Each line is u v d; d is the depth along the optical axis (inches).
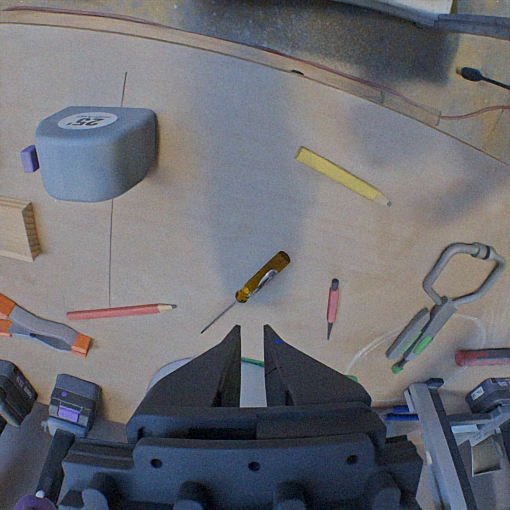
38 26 7.10
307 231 11.68
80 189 7.14
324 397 3.01
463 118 37.74
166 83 8.48
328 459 2.23
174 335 15.35
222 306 14.05
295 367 3.83
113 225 11.42
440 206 11.00
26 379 19.09
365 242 12.00
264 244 12.03
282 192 10.72
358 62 34.68
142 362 16.92
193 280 13.10
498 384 19.06
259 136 9.54
